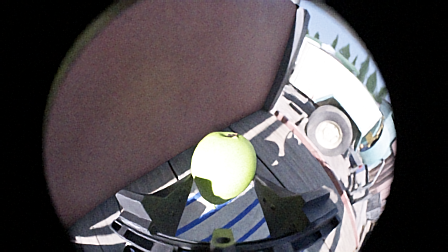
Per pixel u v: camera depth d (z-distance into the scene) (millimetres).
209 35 91
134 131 133
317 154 323
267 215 76
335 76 543
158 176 233
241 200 217
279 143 310
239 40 117
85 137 66
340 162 1086
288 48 171
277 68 237
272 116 377
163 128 173
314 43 1814
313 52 603
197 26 73
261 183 93
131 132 130
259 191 96
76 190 64
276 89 294
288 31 123
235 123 340
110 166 131
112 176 147
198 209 201
